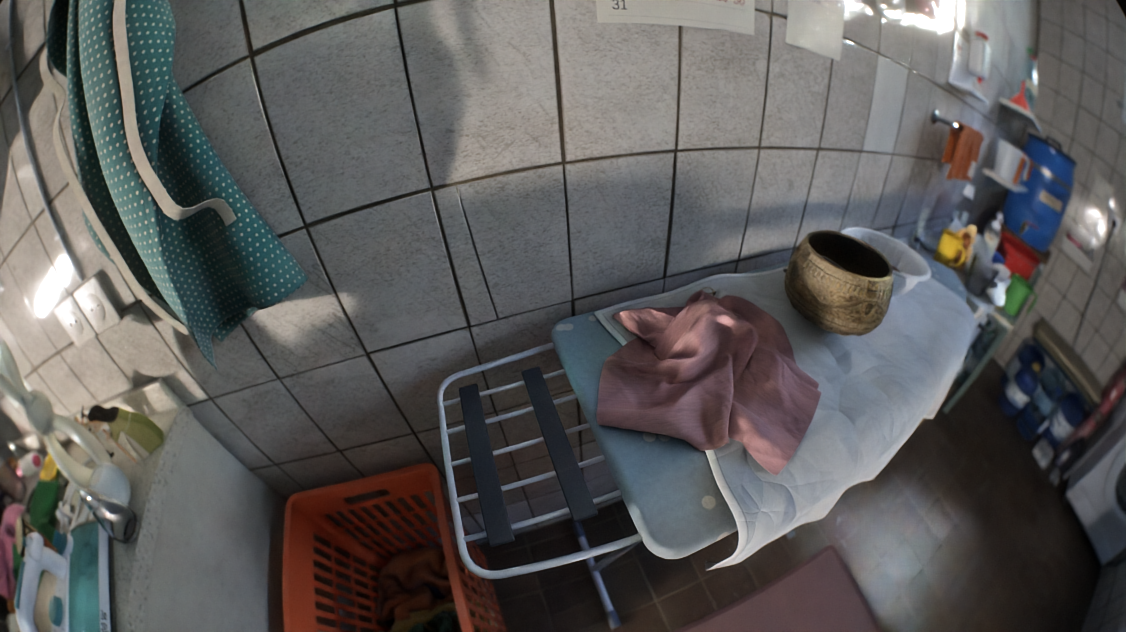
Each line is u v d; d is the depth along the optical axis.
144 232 0.183
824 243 0.457
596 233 0.487
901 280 0.414
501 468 0.786
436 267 0.445
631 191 0.461
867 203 0.625
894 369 0.371
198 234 0.284
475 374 0.581
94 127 0.108
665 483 0.318
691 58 0.361
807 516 0.351
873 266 0.412
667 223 0.510
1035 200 0.688
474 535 0.304
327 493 0.591
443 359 0.541
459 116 0.342
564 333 0.484
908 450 1.070
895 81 0.435
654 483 0.319
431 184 0.380
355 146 0.323
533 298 0.522
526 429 0.716
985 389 1.165
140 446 0.308
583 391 0.411
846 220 0.636
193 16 0.157
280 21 0.210
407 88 0.305
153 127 0.151
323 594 0.609
